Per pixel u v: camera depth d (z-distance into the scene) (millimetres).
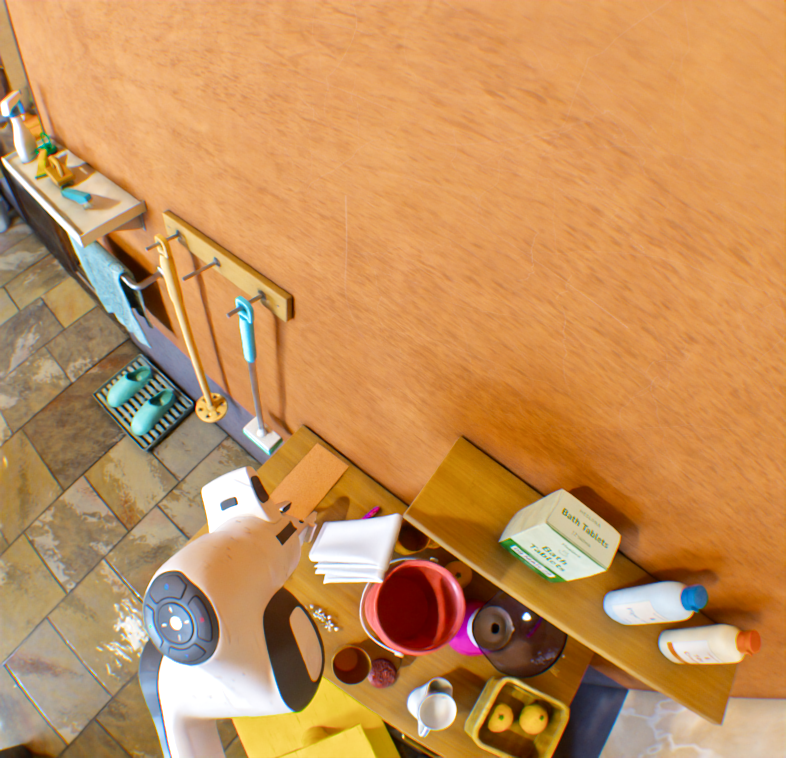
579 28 204
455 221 387
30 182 794
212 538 305
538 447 533
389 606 816
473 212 368
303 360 797
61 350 1791
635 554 542
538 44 229
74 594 1244
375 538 727
